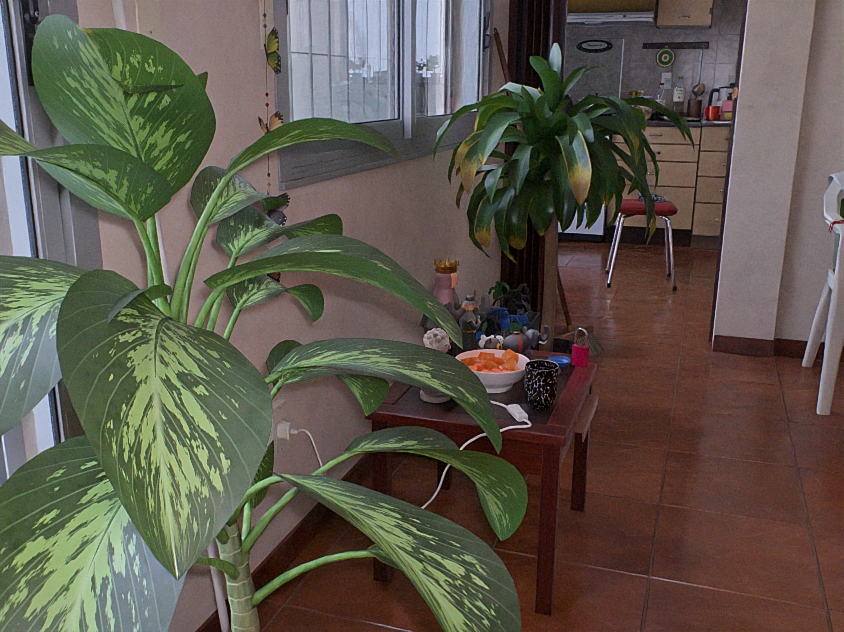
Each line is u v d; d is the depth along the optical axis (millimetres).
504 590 881
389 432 1166
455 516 2255
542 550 1798
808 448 2687
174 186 924
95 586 729
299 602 1878
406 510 926
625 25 6131
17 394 651
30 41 1132
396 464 2560
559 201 2416
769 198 3435
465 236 3286
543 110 2634
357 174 2217
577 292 4678
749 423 2883
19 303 748
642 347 3708
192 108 774
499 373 1885
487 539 2142
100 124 797
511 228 2519
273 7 1713
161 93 741
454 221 3122
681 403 3059
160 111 772
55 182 1206
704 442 2728
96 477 814
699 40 6072
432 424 1793
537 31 3629
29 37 1128
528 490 2400
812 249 3464
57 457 805
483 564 890
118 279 806
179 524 611
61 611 712
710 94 5943
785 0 3237
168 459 634
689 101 6066
